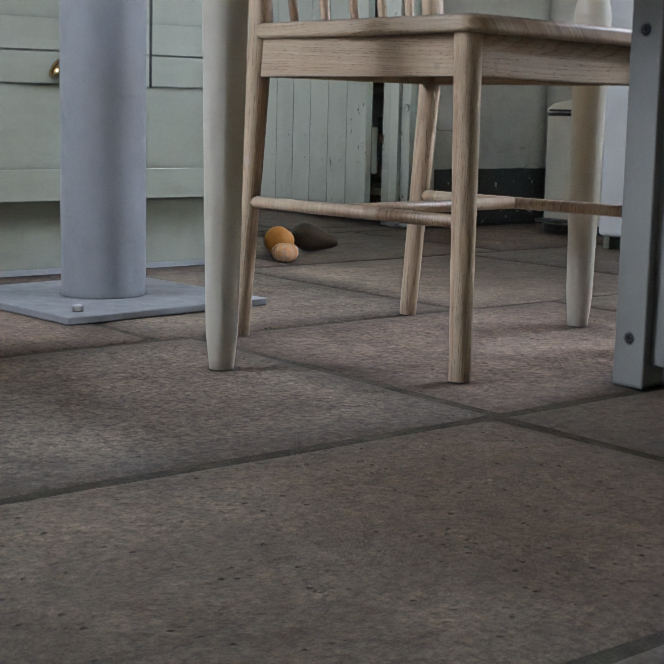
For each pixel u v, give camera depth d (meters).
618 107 3.375
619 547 1.073
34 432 1.410
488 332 2.126
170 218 2.885
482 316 2.293
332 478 1.259
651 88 1.649
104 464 1.292
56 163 2.636
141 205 2.325
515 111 4.240
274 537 1.080
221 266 1.731
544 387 1.706
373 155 4.072
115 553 1.031
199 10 2.792
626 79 1.897
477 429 1.471
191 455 1.333
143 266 2.350
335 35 1.815
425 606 0.935
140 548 1.044
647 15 1.644
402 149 4.000
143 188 2.328
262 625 0.894
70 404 1.547
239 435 1.420
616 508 1.183
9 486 1.209
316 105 4.301
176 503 1.167
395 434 1.450
